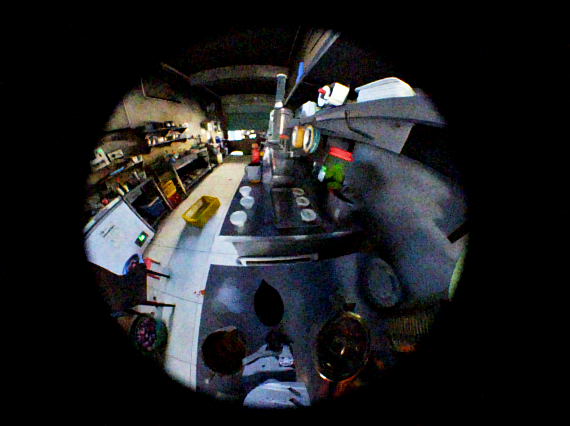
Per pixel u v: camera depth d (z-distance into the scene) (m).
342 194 0.336
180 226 1.257
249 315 0.168
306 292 0.217
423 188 0.146
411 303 0.090
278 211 0.435
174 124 1.350
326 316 0.156
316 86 0.308
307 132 0.294
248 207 0.425
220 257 1.037
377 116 0.073
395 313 0.111
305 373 0.072
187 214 1.460
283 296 0.209
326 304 0.191
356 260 0.282
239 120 3.889
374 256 0.289
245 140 4.208
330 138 0.649
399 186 0.236
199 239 1.160
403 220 0.228
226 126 4.027
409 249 0.193
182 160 1.484
